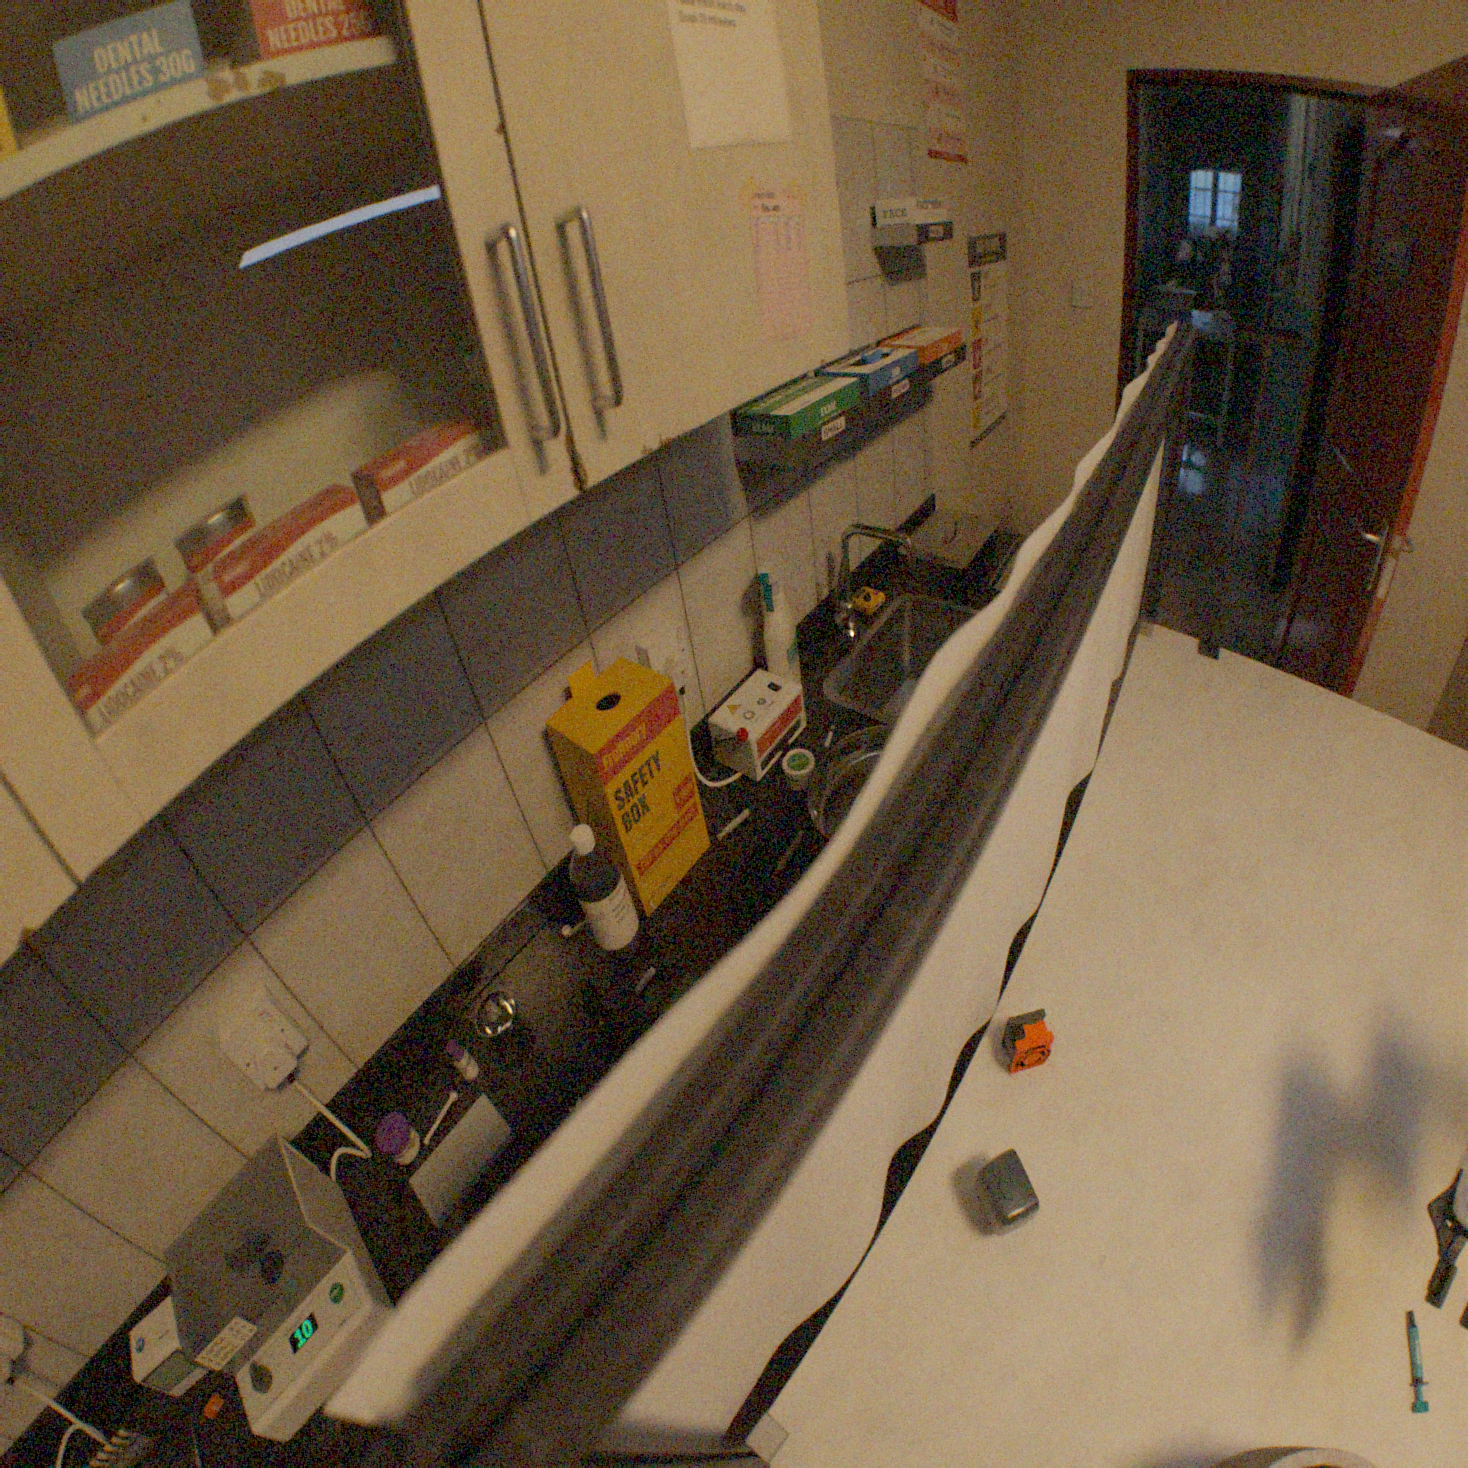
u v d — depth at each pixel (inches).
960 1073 59.93
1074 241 72.15
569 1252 6.69
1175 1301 22.00
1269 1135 25.52
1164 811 43.10
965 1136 31.08
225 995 22.61
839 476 52.24
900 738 12.77
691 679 44.03
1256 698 49.09
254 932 23.44
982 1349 23.41
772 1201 7.97
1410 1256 17.94
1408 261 33.30
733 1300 16.67
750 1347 20.92
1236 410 197.24
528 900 36.63
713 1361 17.48
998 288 71.73
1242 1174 24.78
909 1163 54.78
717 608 44.24
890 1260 27.44
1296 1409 16.33
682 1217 6.87
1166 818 42.60
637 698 33.22
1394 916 30.76
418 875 30.38
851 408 41.65
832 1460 21.36
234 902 22.43
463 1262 6.98
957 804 10.77
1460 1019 24.21
